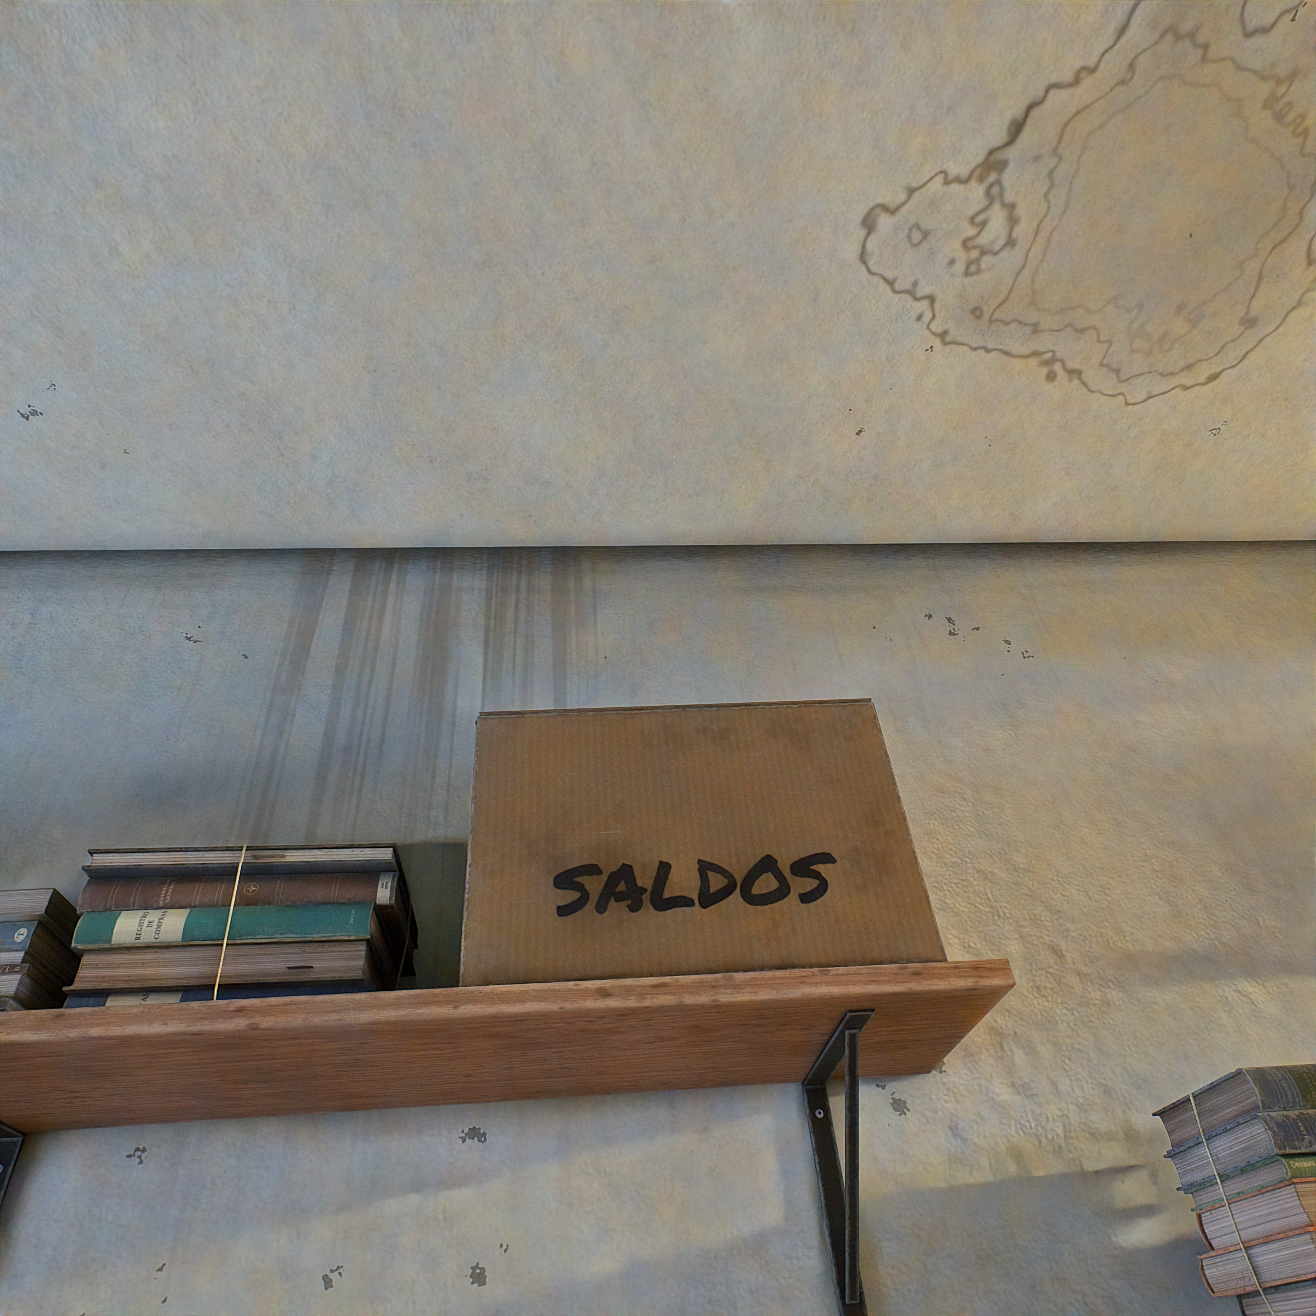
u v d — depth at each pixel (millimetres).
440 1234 831
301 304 1104
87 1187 838
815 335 1189
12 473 1258
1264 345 1253
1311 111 1021
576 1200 855
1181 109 1009
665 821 844
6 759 1128
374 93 938
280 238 1042
